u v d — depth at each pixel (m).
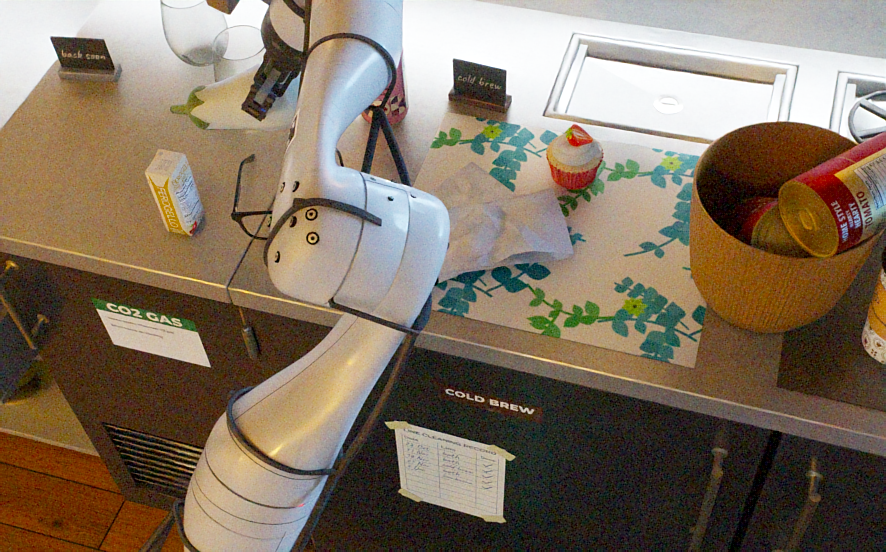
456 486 1.503
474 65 1.402
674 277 1.249
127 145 1.433
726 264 1.103
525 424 1.320
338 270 0.675
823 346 1.182
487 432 1.363
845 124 1.397
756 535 1.353
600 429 1.276
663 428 1.232
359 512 1.676
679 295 1.233
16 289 1.512
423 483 1.528
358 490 1.615
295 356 1.364
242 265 1.297
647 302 1.229
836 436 1.135
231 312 1.386
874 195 1.003
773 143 1.183
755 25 1.472
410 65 1.503
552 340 1.206
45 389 2.079
